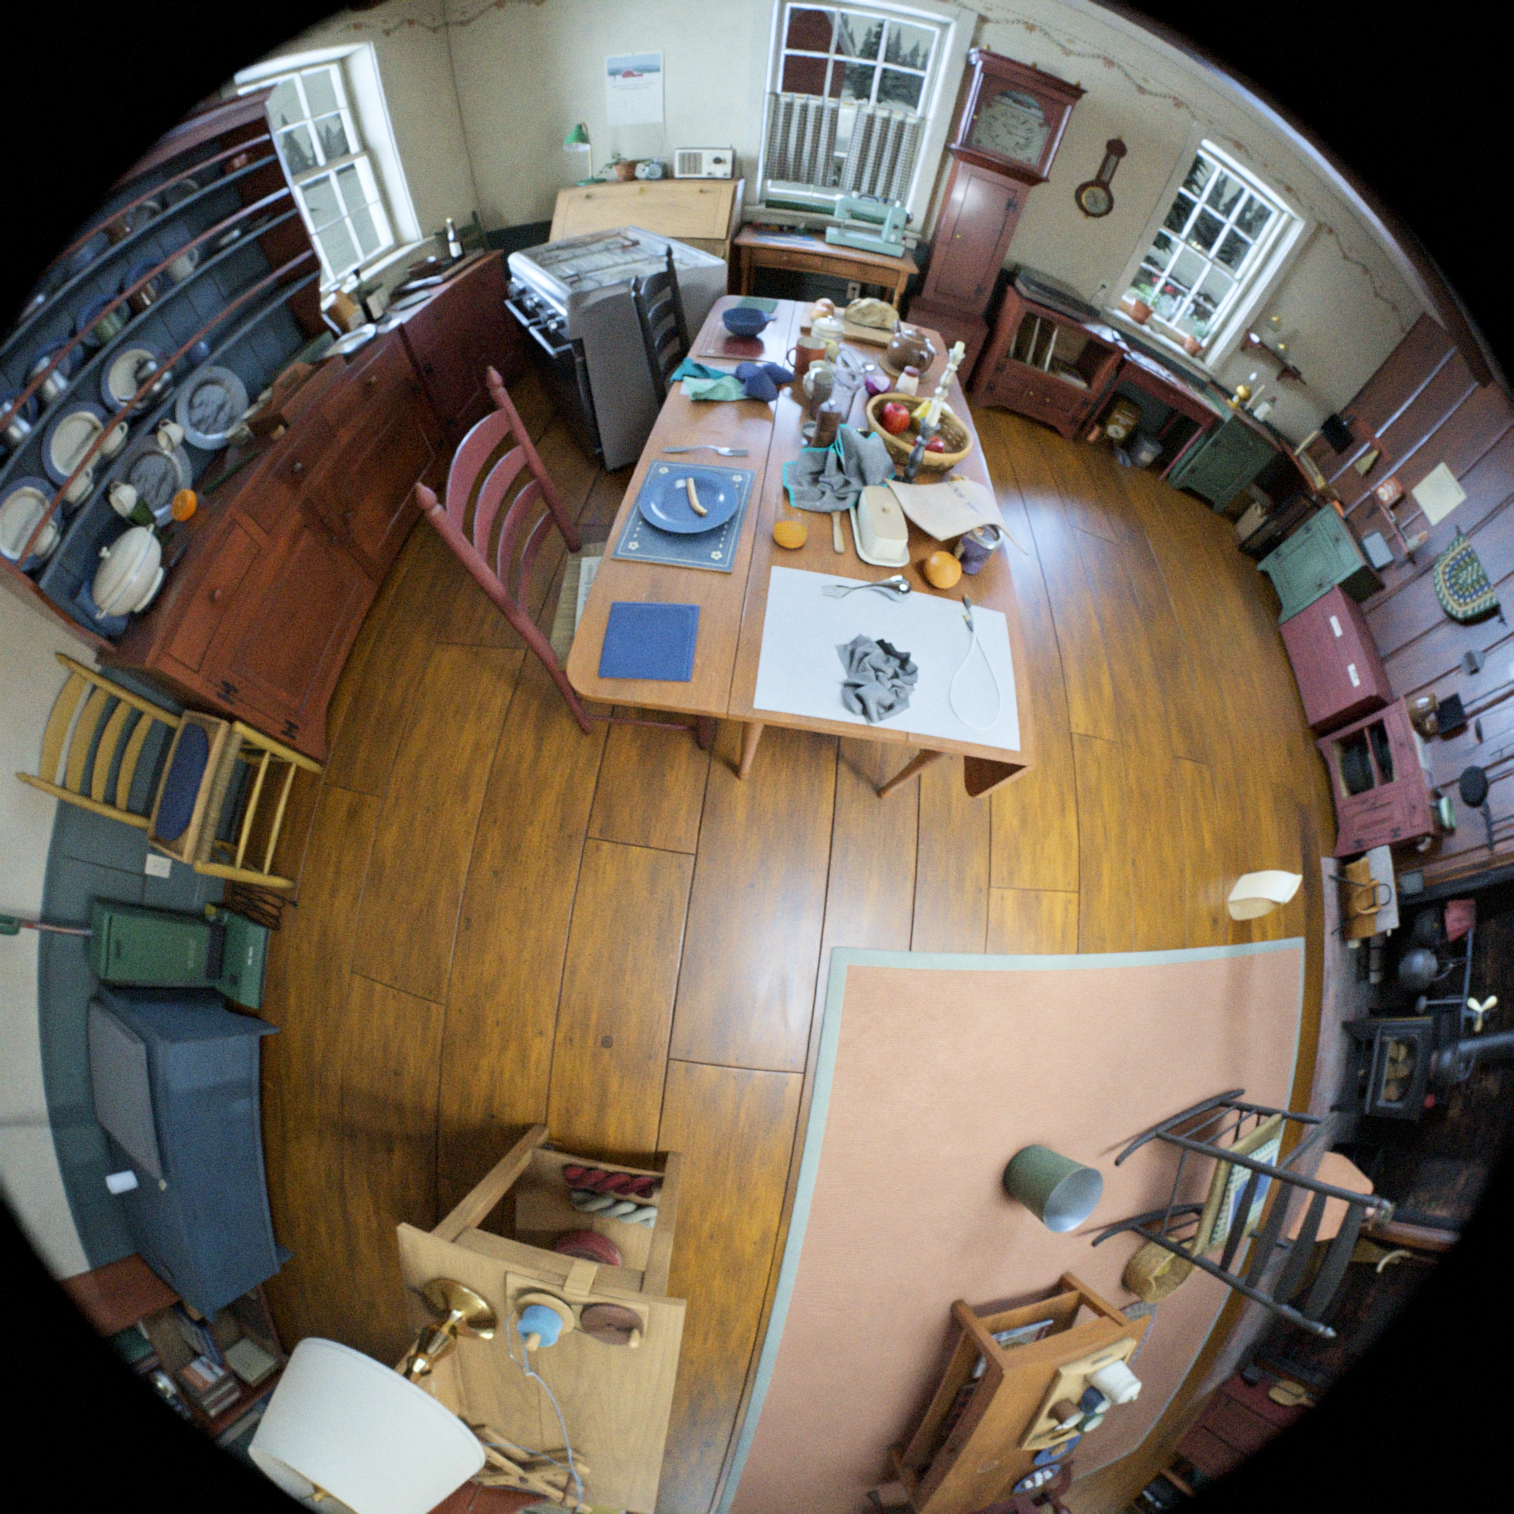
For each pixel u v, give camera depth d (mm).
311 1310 699
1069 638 1785
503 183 1315
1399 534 1005
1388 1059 856
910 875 1458
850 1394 821
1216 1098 1153
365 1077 1136
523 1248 600
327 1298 753
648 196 1371
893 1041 1295
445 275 1270
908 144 1091
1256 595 2117
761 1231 1091
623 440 1731
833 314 1226
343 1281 812
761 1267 1044
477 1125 1138
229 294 553
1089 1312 892
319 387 918
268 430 869
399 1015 1220
